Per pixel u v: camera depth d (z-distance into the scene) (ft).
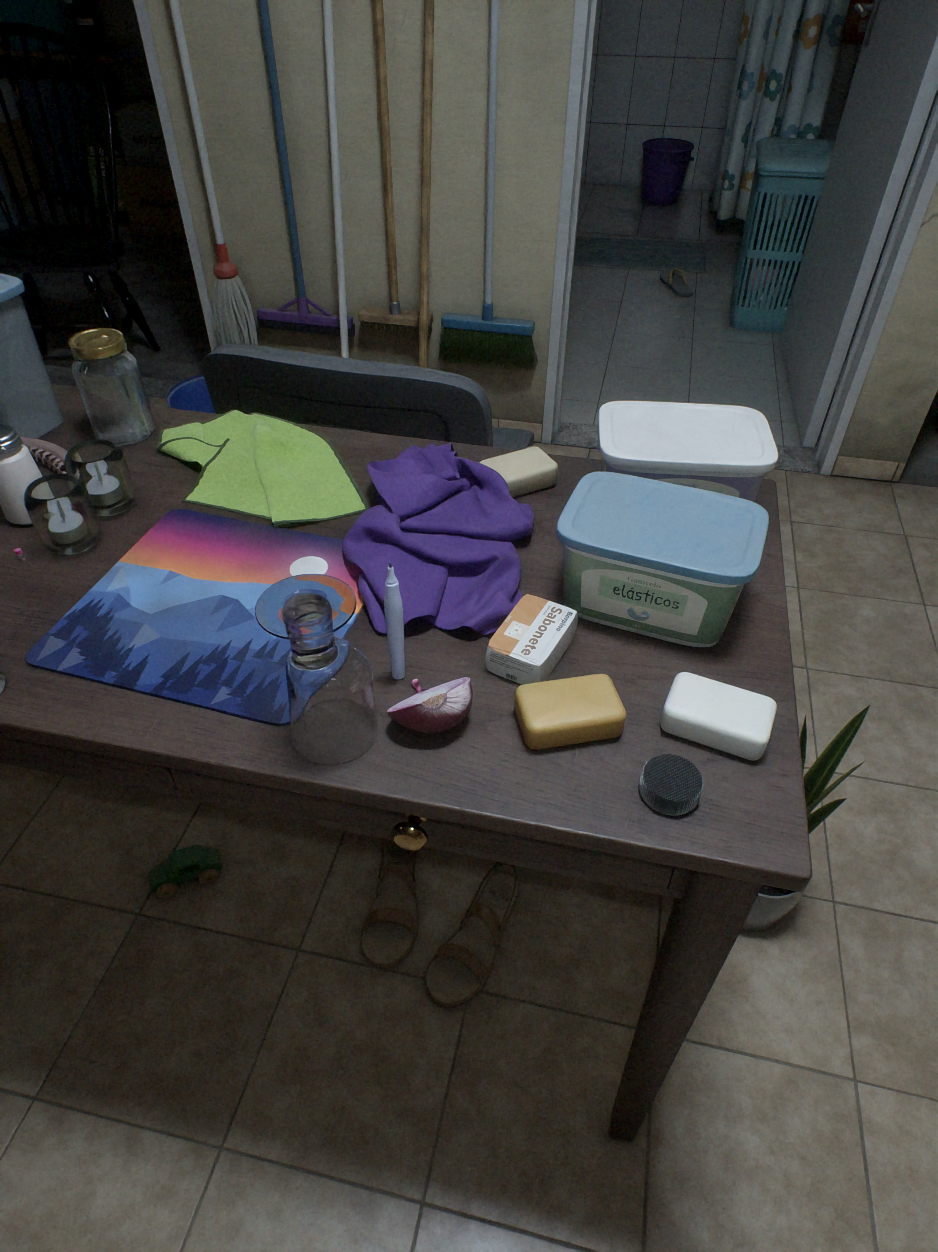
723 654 2.668
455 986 4.395
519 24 6.342
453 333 8.080
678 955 2.632
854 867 4.982
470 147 6.967
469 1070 4.141
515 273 7.567
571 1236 3.653
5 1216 3.717
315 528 3.176
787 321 10.125
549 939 4.641
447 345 7.939
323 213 7.600
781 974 4.503
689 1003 2.837
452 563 2.907
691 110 14.499
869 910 4.783
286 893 4.848
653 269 12.278
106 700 2.518
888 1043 4.250
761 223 9.800
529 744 2.355
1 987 4.454
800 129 11.893
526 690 2.407
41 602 2.853
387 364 4.017
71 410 3.854
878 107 7.486
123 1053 4.204
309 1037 4.256
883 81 7.450
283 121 7.165
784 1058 4.190
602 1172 3.827
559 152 6.844
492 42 6.288
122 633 2.720
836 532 7.483
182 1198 3.756
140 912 4.770
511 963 4.540
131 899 4.823
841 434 7.880
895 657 6.303
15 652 2.672
